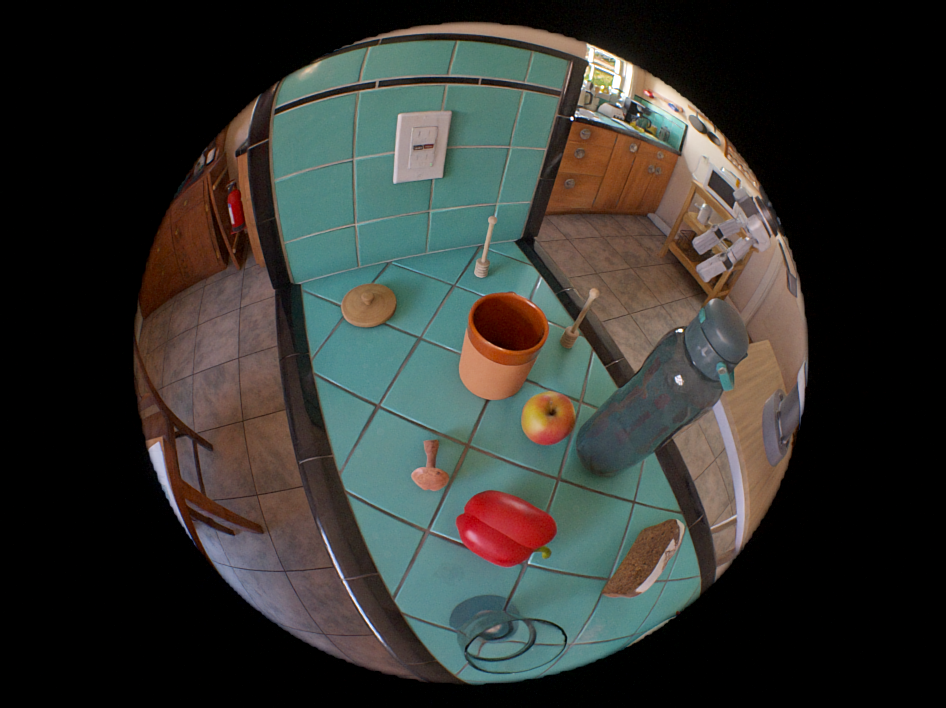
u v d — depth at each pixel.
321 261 0.477
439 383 0.428
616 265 2.158
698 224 1.906
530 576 0.303
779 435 0.356
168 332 1.360
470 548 0.292
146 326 1.321
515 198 0.527
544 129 0.419
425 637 0.241
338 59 0.196
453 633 0.250
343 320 0.463
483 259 0.521
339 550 0.288
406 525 0.325
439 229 0.526
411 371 0.432
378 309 0.467
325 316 0.462
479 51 0.262
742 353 0.184
